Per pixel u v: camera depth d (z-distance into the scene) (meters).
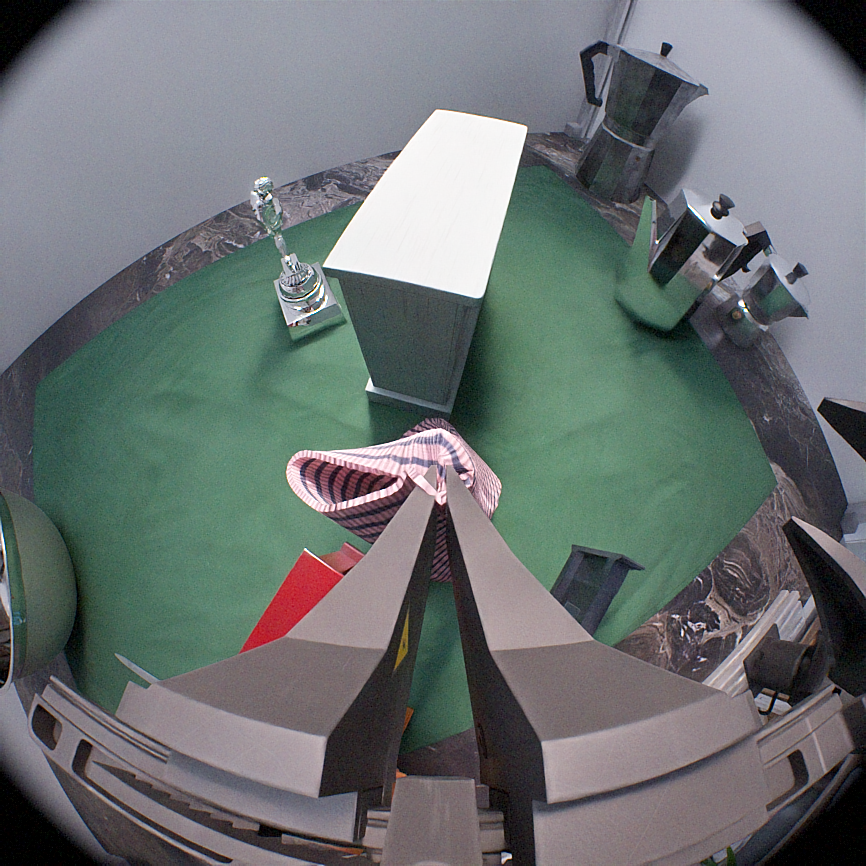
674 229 0.260
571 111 0.495
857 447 0.095
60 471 0.292
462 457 0.099
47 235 0.253
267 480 0.306
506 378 0.347
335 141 0.420
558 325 0.370
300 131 0.377
